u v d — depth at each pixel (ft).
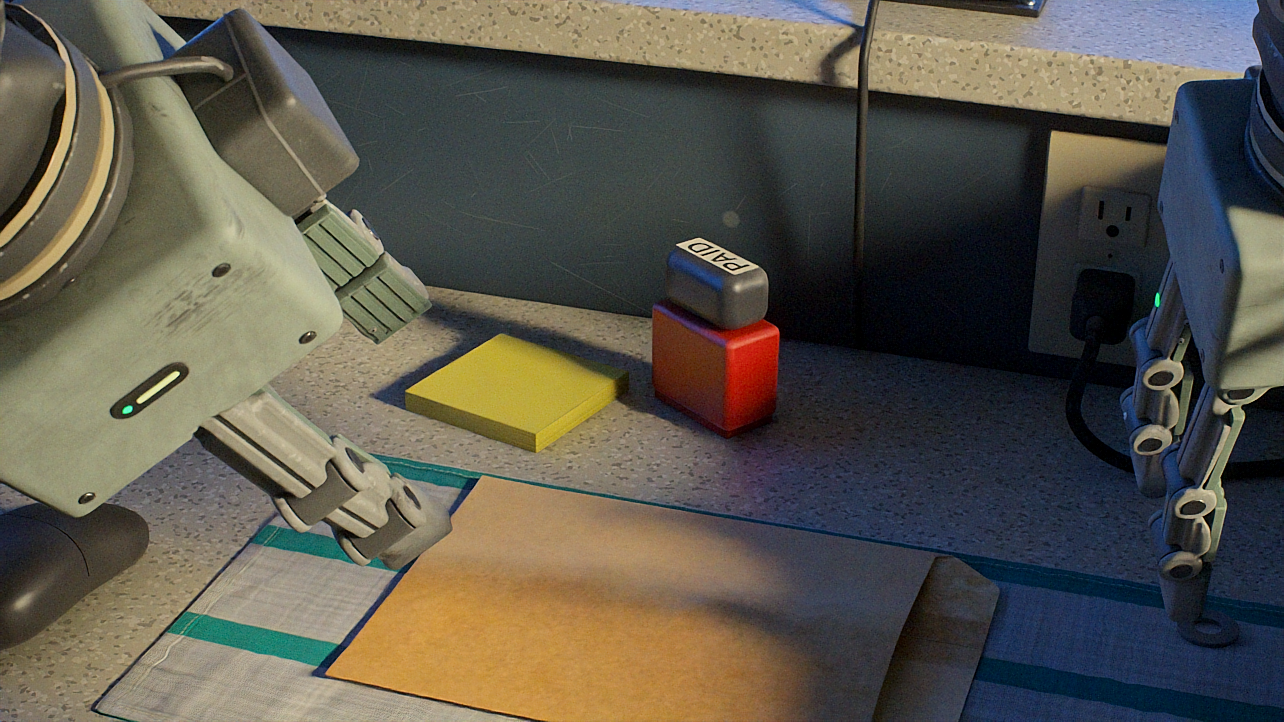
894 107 3.189
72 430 1.399
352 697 2.476
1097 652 2.575
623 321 3.459
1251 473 2.981
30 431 1.374
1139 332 2.261
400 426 3.114
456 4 3.278
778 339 3.069
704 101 3.286
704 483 2.968
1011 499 2.932
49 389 1.349
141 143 1.368
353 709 2.454
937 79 3.079
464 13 3.280
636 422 3.134
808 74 3.141
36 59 1.243
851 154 3.245
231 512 2.876
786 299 3.387
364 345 3.366
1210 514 2.158
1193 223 1.975
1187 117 1.977
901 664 2.548
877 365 3.318
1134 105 2.999
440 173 3.492
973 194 3.208
